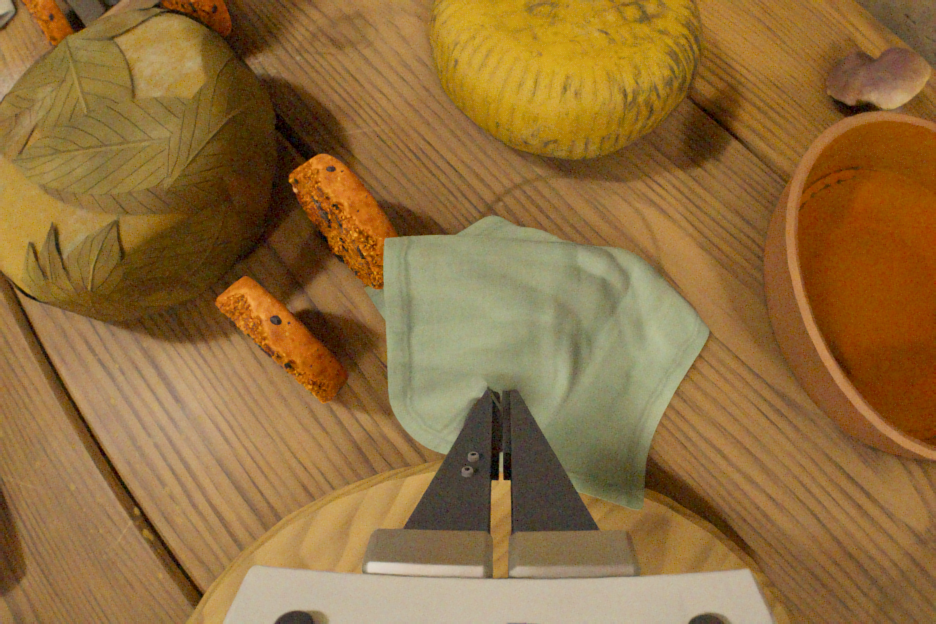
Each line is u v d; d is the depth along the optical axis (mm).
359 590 82
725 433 233
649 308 231
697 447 232
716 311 248
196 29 221
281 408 241
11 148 203
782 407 235
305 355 195
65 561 222
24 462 235
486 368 190
